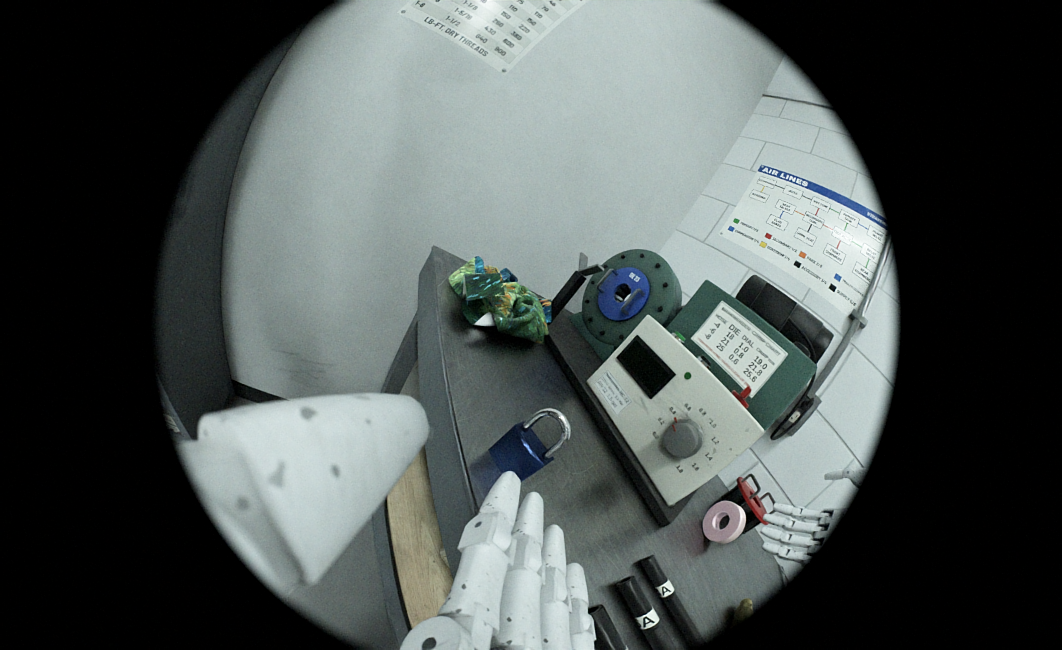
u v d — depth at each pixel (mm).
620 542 166
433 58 304
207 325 308
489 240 618
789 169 454
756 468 388
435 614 326
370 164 402
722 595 118
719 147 641
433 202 509
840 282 315
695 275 715
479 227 587
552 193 595
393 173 435
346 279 527
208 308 302
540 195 588
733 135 619
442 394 244
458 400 222
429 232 548
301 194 365
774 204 509
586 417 339
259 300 434
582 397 376
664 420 278
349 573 379
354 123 332
